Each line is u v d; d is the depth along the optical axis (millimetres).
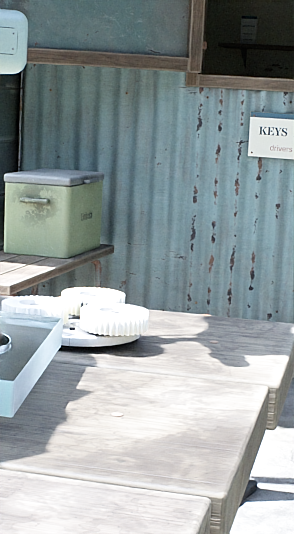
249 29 5732
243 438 531
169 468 483
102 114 3695
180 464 489
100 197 3576
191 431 538
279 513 2456
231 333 769
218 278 3697
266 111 3511
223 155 3594
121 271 3809
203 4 3457
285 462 2813
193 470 482
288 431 3082
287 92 3473
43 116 3767
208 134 3603
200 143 3605
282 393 666
